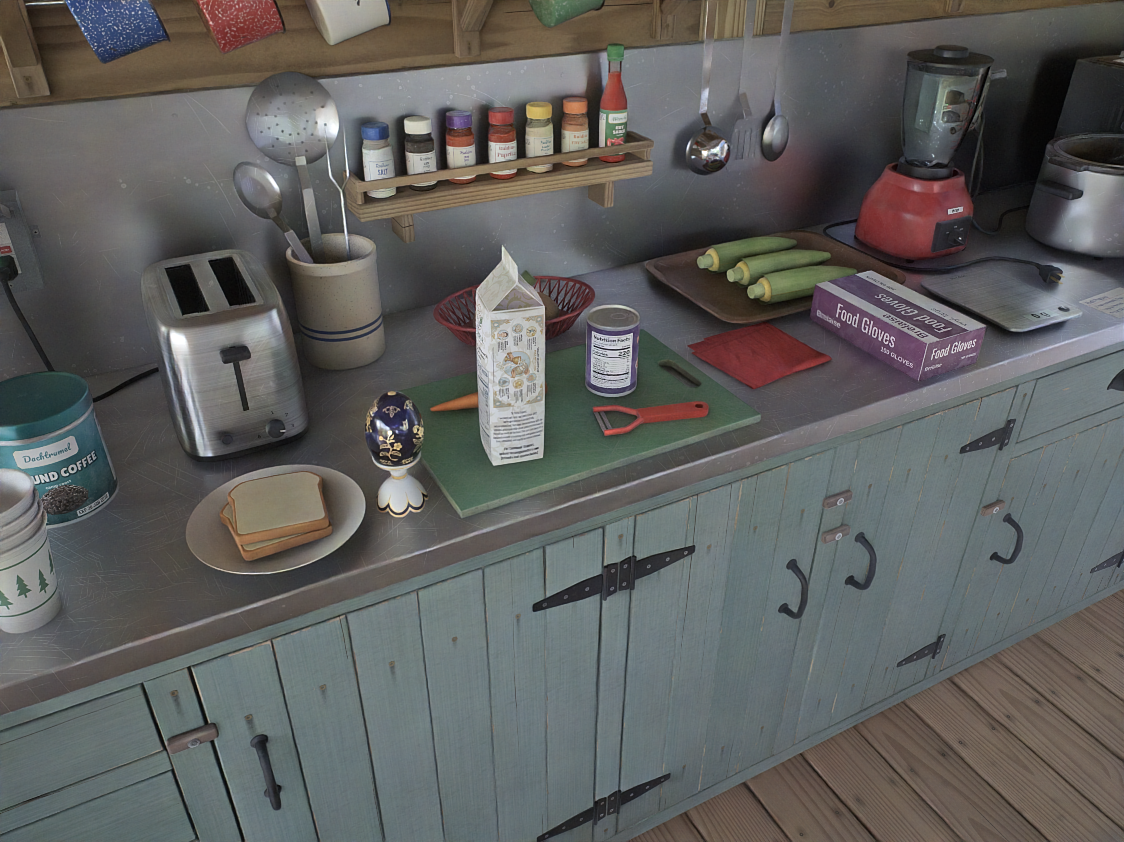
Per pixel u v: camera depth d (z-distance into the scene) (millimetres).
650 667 1374
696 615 1365
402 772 1214
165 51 1192
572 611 1221
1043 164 1752
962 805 1741
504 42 1404
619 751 1446
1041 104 2042
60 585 950
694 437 1180
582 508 1090
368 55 1317
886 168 1734
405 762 1207
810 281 1540
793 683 1611
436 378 1330
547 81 1448
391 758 1190
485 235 1529
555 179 1455
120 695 938
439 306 1429
